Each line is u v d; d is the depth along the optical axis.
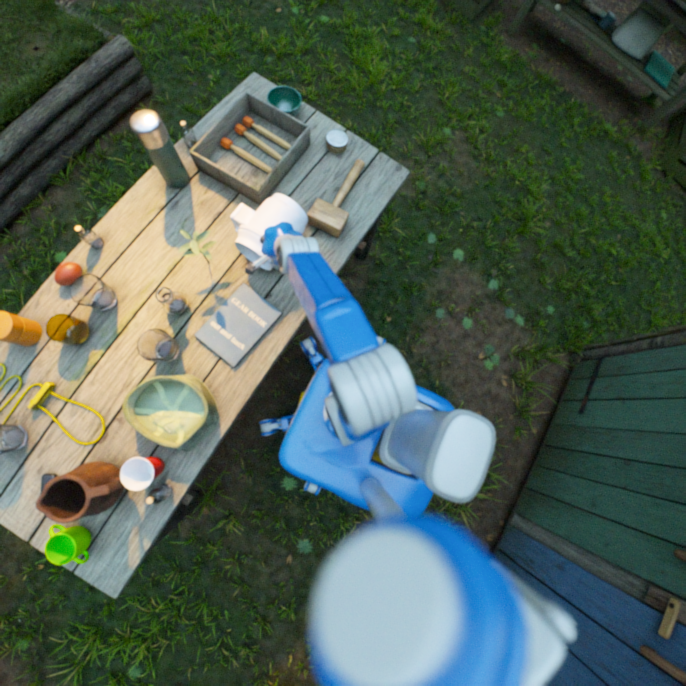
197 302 0.993
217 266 1.027
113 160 1.725
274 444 1.633
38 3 1.392
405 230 2.025
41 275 1.534
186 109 1.862
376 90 2.171
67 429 0.847
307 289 0.524
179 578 1.417
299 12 2.205
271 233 0.752
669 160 2.583
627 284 2.338
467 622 0.116
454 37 2.460
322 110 2.073
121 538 0.824
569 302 2.186
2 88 1.320
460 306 2.004
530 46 2.658
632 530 1.099
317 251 0.656
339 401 0.413
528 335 2.066
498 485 1.835
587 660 0.951
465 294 2.027
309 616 1.503
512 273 2.132
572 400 1.820
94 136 1.675
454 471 0.528
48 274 1.543
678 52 3.254
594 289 2.257
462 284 2.036
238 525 1.522
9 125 1.325
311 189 1.147
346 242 1.136
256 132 1.136
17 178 1.437
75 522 0.806
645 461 1.213
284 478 1.610
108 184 1.695
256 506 1.557
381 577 0.117
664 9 1.977
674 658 0.763
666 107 2.450
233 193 1.084
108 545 0.813
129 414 0.828
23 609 1.233
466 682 0.103
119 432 0.877
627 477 1.243
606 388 1.624
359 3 2.341
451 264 2.048
